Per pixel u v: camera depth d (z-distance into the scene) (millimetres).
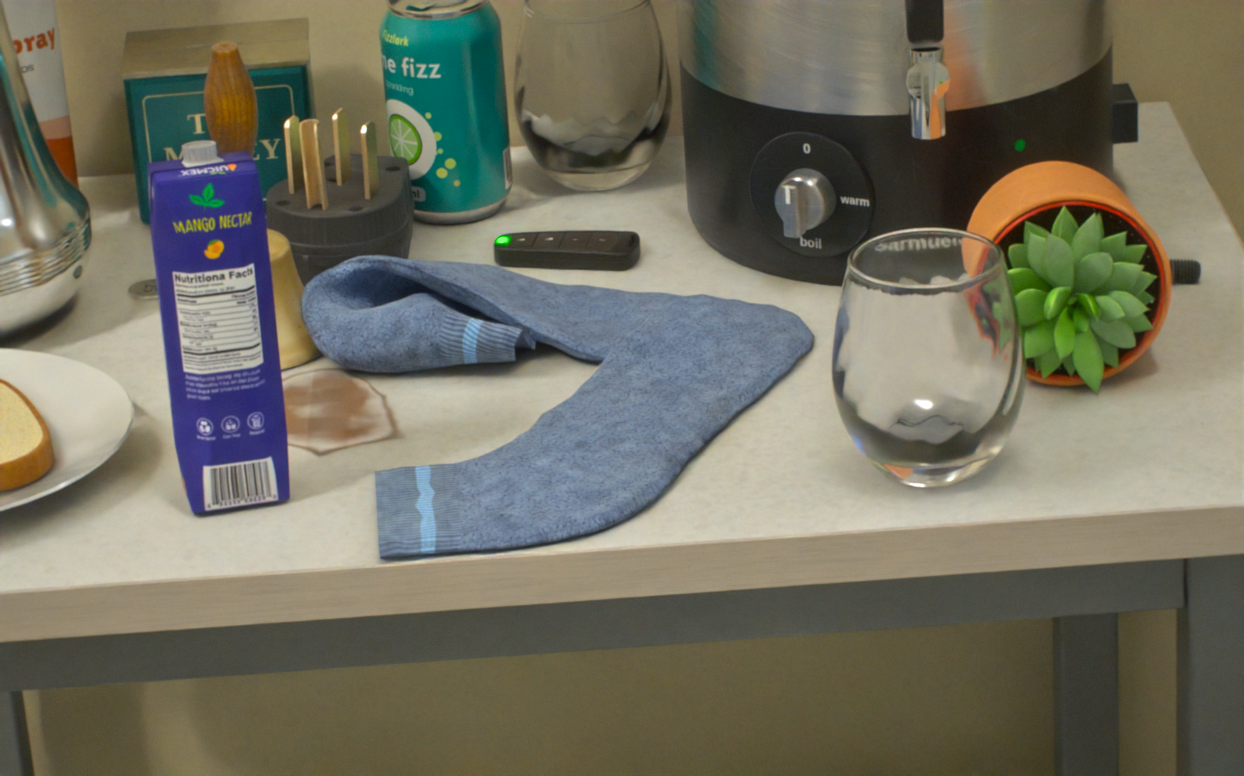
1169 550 1637
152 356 1856
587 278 1914
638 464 1685
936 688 2267
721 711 2268
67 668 1693
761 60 1849
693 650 2250
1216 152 2129
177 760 2269
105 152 2105
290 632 1689
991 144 1848
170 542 1660
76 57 2081
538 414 1763
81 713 2253
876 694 2267
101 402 1768
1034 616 1699
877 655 2256
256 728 2262
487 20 1960
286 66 1989
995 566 1637
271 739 2265
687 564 1632
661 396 1753
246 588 1629
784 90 1847
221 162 1642
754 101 1862
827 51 1827
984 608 1697
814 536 1628
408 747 2271
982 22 1820
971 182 1853
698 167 1924
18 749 2182
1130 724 2282
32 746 2261
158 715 2255
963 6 1814
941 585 1691
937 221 1858
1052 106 1860
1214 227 1925
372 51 2086
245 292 1646
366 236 1902
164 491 1710
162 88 1989
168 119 1996
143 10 2071
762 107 1860
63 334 1889
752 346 1796
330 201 1913
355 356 1805
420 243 1974
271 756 2270
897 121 1835
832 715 2272
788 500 1661
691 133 1926
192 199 1628
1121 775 2297
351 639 1692
